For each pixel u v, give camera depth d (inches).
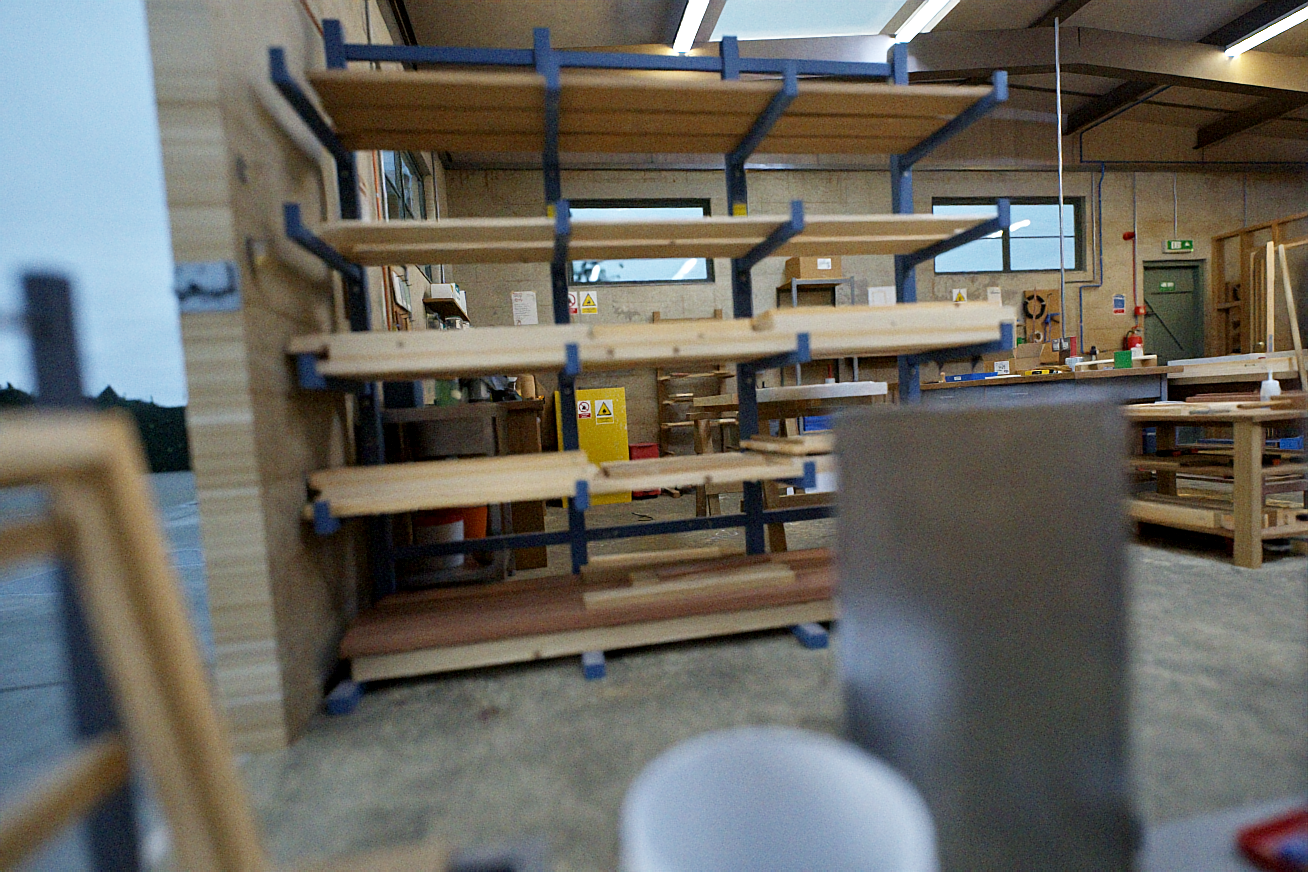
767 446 83.02
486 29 158.22
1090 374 128.79
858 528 32.71
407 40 141.32
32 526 24.30
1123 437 27.37
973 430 29.98
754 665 72.65
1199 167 260.41
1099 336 258.27
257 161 63.83
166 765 26.79
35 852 23.34
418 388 98.31
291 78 64.38
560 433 203.84
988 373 162.02
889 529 32.04
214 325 57.52
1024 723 30.08
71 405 27.91
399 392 94.56
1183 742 51.93
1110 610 28.17
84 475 26.20
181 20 55.83
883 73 97.02
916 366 99.77
